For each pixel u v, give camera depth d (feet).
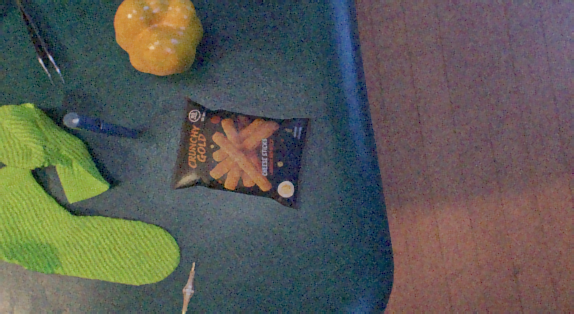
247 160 1.414
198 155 1.440
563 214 3.204
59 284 1.534
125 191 1.542
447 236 3.195
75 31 1.563
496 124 3.226
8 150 1.533
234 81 1.555
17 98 1.559
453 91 3.234
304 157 1.473
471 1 3.258
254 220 1.534
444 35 3.249
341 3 1.601
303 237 1.532
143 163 1.545
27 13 1.542
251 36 1.563
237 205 1.536
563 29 3.252
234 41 1.562
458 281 3.184
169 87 1.554
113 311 1.529
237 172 1.415
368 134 1.604
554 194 3.209
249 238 1.532
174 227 1.536
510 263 3.190
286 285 1.526
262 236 1.532
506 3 3.258
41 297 1.533
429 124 3.225
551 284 3.186
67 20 1.564
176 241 1.534
